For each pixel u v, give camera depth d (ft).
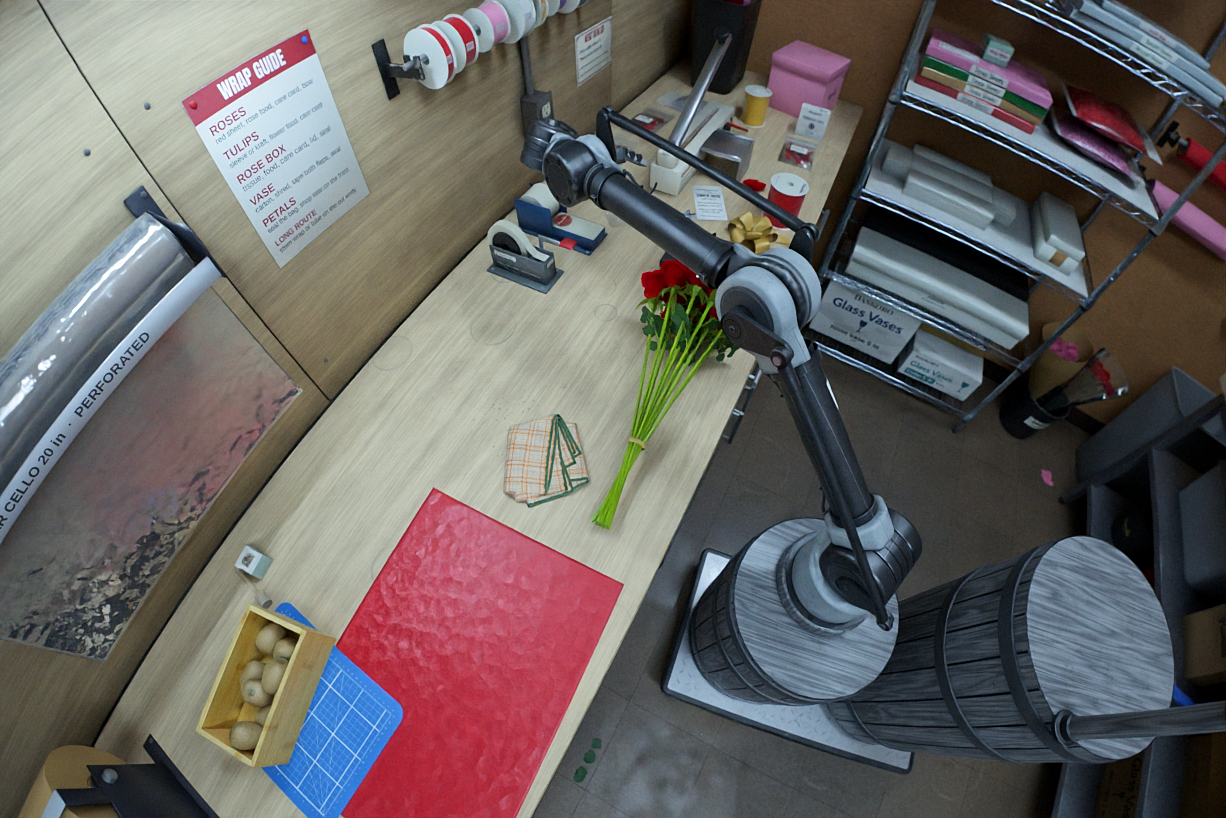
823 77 4.077
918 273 4.955
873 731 3.440
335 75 1.938
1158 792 2.670
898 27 3.968
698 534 5.649
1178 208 2.712
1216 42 2.127
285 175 1.977
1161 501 3.923
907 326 5.629
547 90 3.440
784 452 6.143
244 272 2.018
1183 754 2.772
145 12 1.090
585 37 3.487
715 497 5.863
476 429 2.817
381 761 2.005
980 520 5.669
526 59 2.984
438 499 2.613
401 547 2.486
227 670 1.931
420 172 2.753
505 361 3.047
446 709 2.123
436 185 2.928
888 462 6.068
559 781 4.462
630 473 2.682
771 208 1.852
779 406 6.468
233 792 1.887
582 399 2.908
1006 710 2.009
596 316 3.217
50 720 1.635
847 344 6.387
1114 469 4.797
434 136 2.707
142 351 1.383
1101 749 1.635
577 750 4.599
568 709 2.132
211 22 1.322
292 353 2.493
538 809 4.337
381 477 2.676
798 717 4.246
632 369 3.010
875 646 2.773
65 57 0.935
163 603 2.210
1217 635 2.866
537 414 2.862
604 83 4.091
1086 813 3.467
